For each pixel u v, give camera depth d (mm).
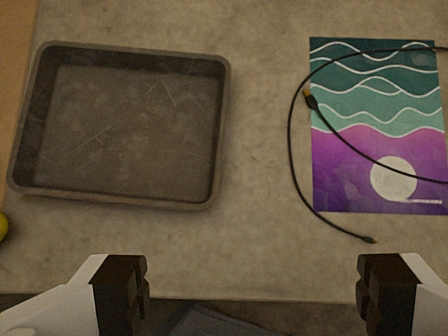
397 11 664
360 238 566
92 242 569
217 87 624
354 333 1339
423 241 570
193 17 661
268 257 564
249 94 626
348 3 668
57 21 658
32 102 575
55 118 612
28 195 586
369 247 568
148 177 589
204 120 611
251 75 635
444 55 644
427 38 651
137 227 575
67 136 605
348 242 570
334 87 629
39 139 596
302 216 579
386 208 581
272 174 594
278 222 577
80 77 629
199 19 660
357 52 639
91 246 568
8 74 633
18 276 558
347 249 567
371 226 575
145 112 614
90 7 665
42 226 575
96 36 652
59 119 611
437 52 645
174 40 650
